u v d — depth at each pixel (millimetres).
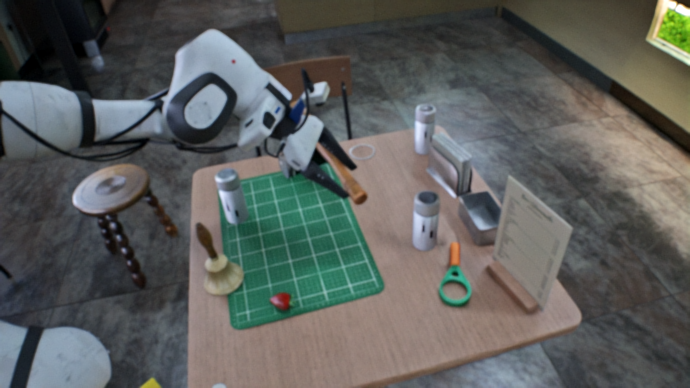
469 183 1088
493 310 836
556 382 1474
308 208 1081
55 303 1856
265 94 733
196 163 2565
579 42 3147
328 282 908
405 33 3850
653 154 2381
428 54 3495
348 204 1083
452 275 905
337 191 829
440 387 1493
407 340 801
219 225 1058
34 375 505
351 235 1004
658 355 1512
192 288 919
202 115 682
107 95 3321
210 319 859
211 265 884
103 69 3708
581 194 2173
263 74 744
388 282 902
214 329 841
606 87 2909
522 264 829
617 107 2766
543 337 794
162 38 4157
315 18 3702
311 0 3605
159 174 2508
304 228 1030
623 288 1739
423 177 1147
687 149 2371
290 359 786
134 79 3501
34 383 502
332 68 1615
